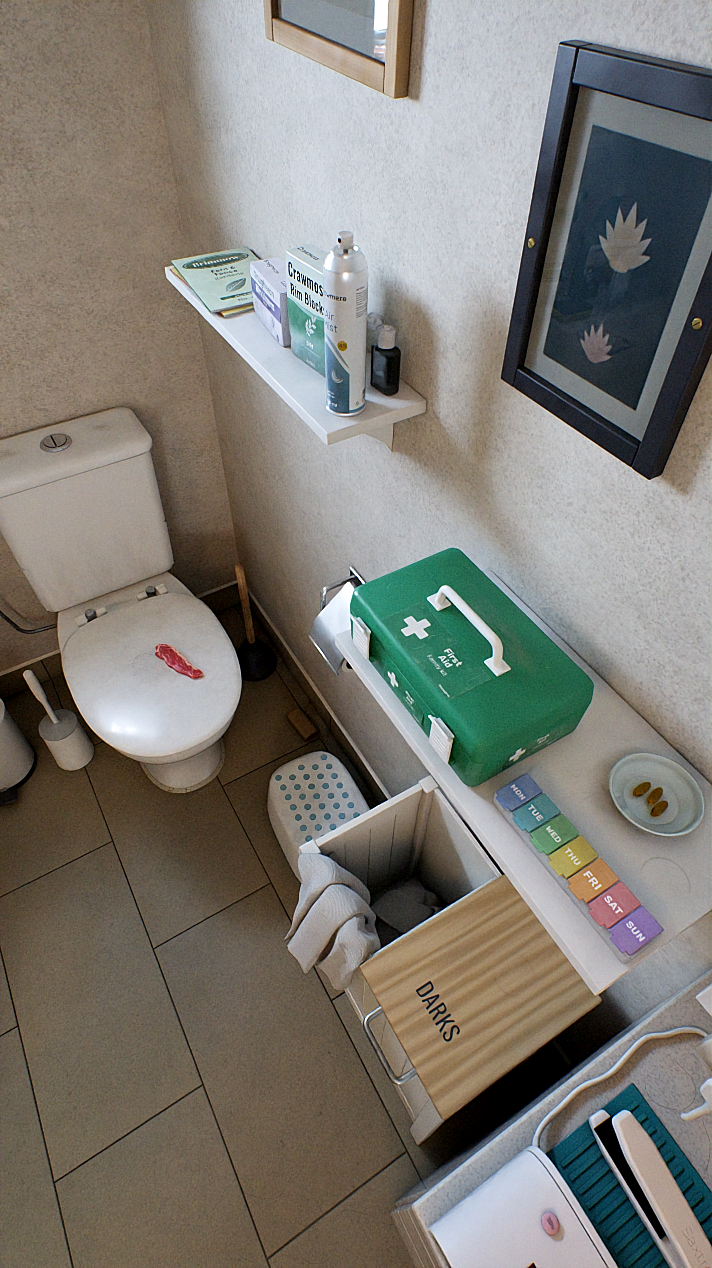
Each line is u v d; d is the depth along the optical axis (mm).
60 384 1532
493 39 601
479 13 604
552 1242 614
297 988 1541
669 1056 767
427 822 1388
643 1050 771
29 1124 1387
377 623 750
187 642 1618
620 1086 749
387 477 1080
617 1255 662
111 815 1809
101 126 1266
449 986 1051
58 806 1827
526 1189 642
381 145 784
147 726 1469
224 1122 1386
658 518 642
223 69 1035
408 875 1606
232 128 1082
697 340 522
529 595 869
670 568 653
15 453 1491
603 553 724
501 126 628
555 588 817
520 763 731
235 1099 1410
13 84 1170
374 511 1169
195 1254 1264
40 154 1248
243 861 1728
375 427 883
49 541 1578
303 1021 1499
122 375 1589
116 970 1567
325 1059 1454
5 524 1496
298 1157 1351
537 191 598
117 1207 1306
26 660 2010
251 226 1158
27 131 1218
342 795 1698
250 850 1746
